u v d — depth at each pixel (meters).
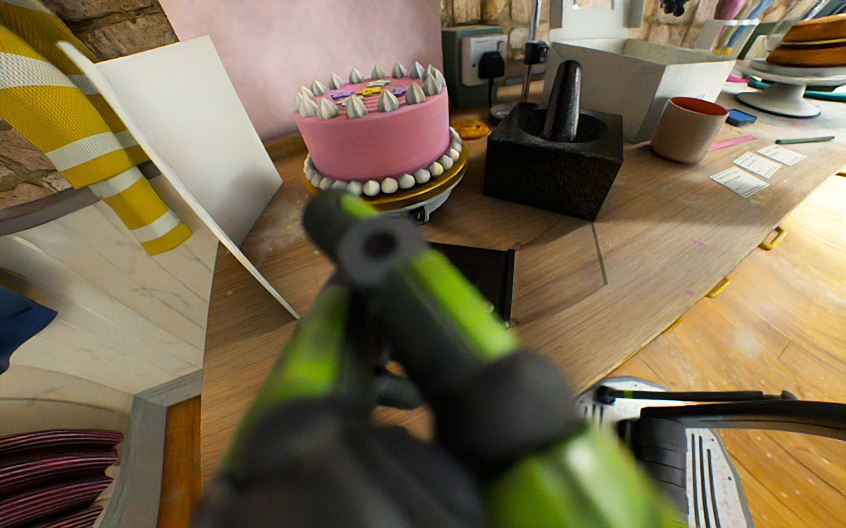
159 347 0.757
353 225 0.053
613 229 0.262
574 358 0.178
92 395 0.685
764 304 1.026
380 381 0.094
